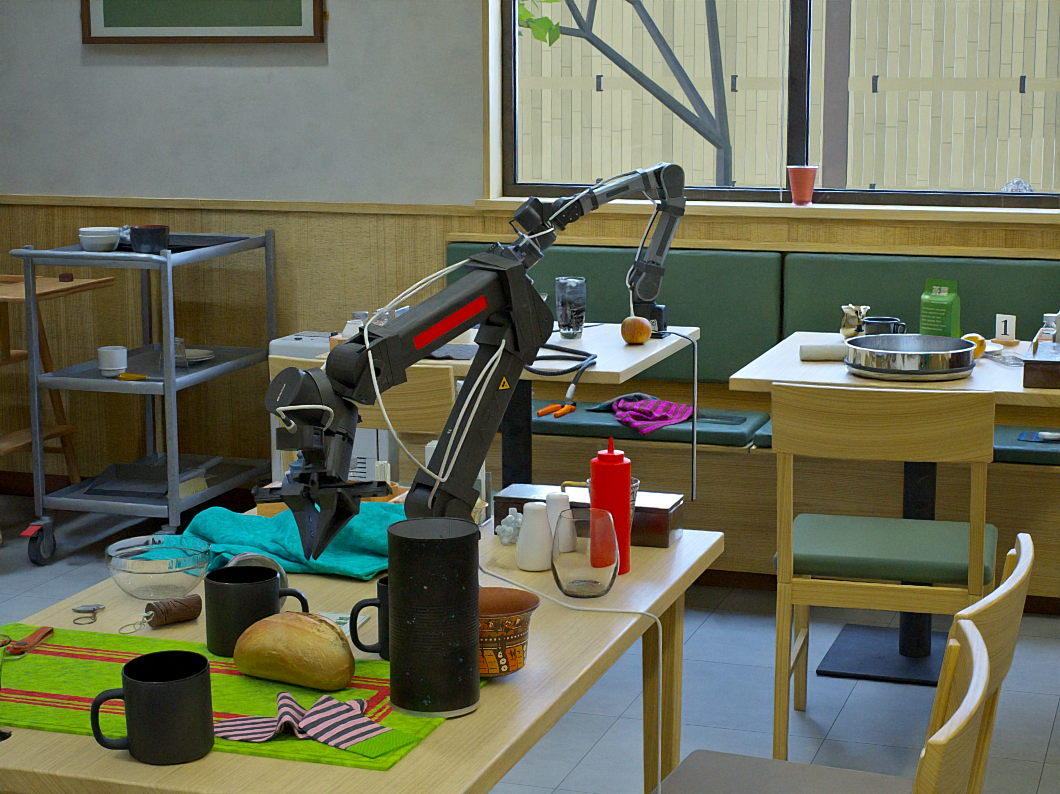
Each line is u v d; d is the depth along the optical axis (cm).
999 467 505.5
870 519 430.0
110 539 596.4
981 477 381.6
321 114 599.1
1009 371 449.4
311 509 239.5
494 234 584.3
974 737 201.2
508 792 393.6
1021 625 505.5
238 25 601.7
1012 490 507.9
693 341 514.9
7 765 205.1
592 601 264.7
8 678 231.9
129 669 208.1
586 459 543.2
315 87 598.3
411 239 596.4
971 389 426.6
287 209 606.8
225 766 204.5
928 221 546.3
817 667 467.6
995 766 407.0
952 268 538.7
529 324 256.8
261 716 218.4
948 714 225.0
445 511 252.3
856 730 428.5
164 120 616.1
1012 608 243.0
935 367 434.1
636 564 283.5
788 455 389.9
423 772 202.6
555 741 422.3
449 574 215.4
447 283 586.3
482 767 204.0
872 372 438.1
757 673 467.5
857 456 383.9
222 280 618.6
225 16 602.6
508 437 498.5
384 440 575.6
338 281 606.2
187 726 204.3
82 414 642.4
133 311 630.3
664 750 300.4
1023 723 432.7
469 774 202.1
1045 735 425.2
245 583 237.5
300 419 238.8
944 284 461.8
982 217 539.4
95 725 205.3
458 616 216.8
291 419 238.8
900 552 402.0
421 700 217.6
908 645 474.7
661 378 570.1
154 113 616.8
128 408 636.7
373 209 597.8
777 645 399.8
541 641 247.0
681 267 562.6
